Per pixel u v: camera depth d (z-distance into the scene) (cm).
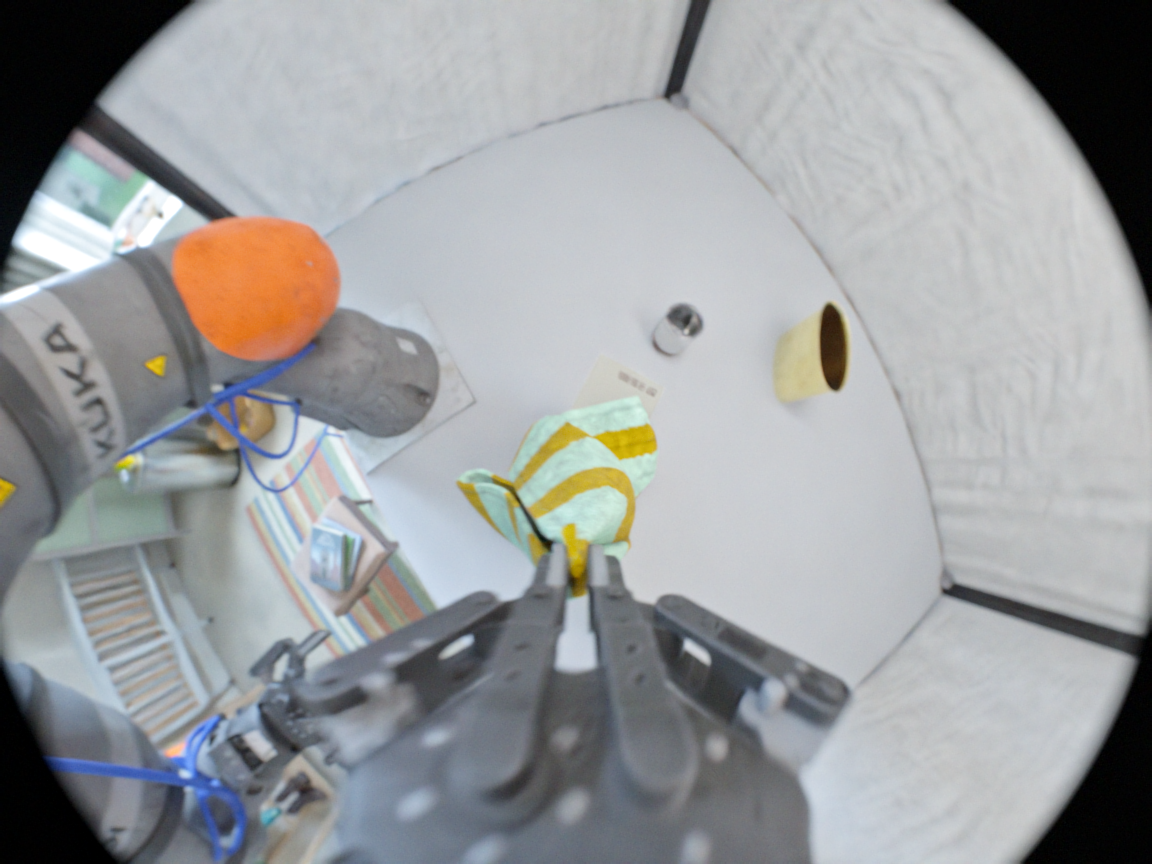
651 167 61.0
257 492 133.2
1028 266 19.2
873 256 48.8
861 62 21.0
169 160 18.7
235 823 11.5
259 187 36.5
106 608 66.8
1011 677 29.0
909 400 59.4
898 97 21.0
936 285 39.0
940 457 55.8
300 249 19.6
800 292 61.8
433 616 8.0
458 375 58.7
